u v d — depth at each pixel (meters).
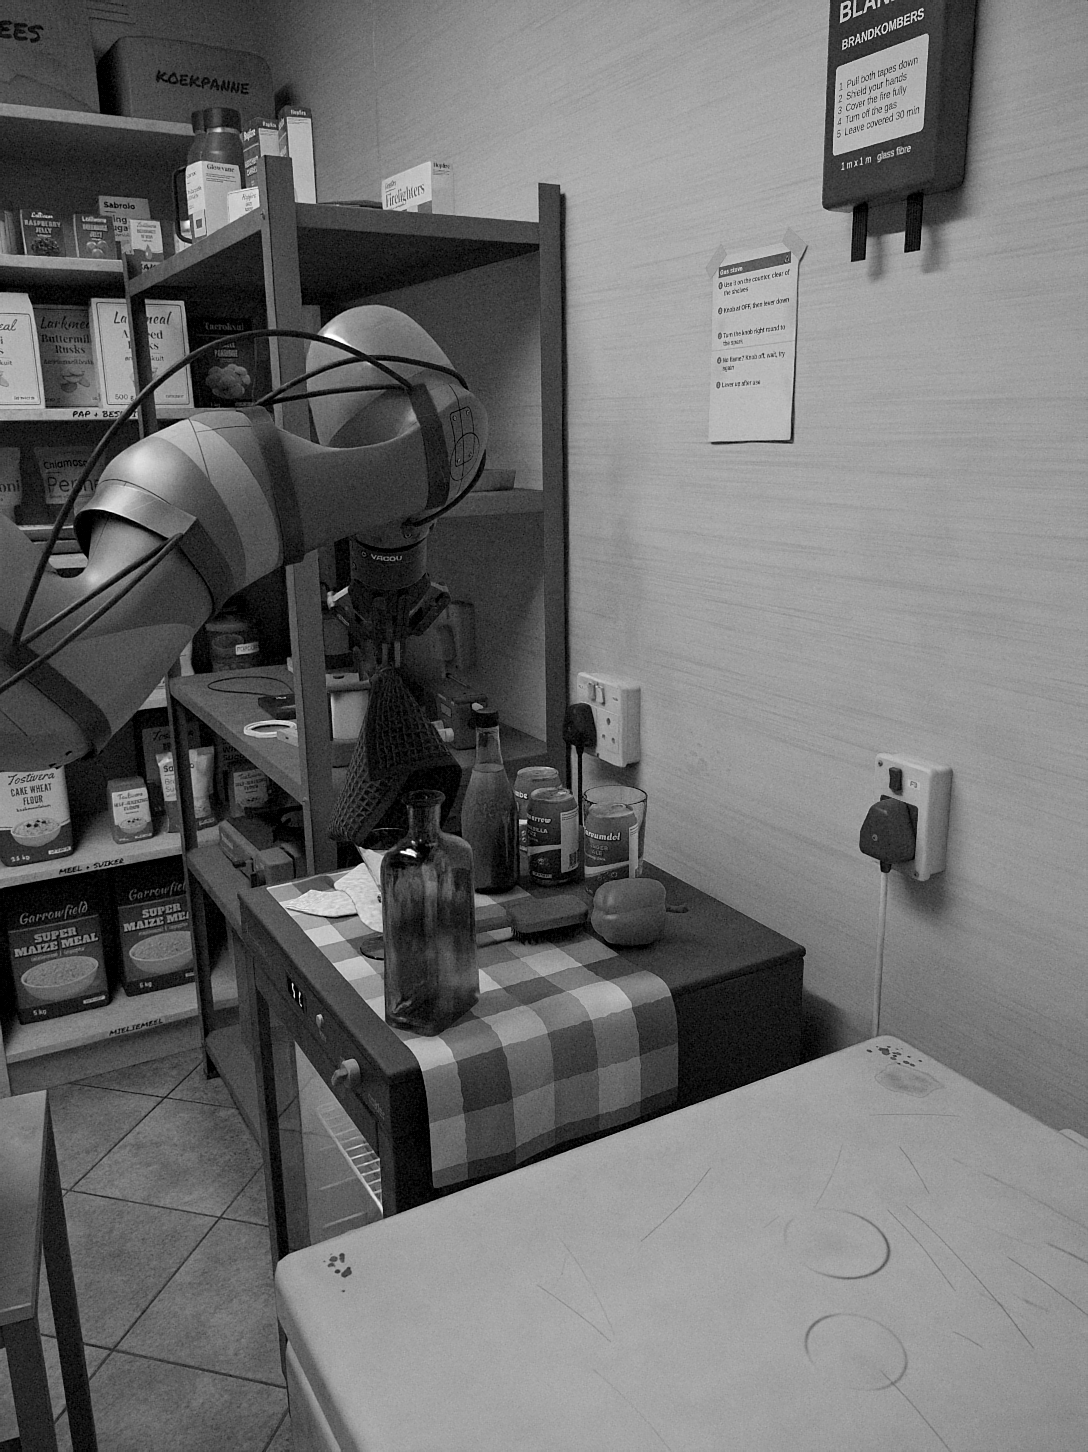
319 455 0.906
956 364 1.085
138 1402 1.732
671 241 1.428
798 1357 0.721
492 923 1.279
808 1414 0.680
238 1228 2.106
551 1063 1.111
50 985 2.598
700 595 1.477
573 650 1.773
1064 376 0.990
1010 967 1.129
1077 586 1.008
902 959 1.255
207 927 3.020
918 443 1.138
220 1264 2.015
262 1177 2.248
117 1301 1.933
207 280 2.149
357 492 0.928
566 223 1.625
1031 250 1.001
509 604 1.935
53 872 2.440
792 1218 0.847
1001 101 1.006
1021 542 1.051
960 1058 1.202
